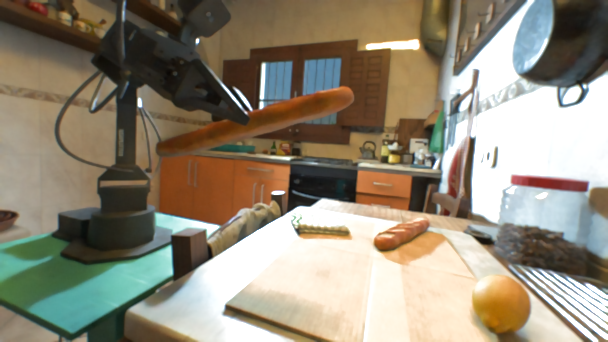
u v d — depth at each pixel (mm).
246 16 2893
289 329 234
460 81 1480
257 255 391
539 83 585
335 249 426
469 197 1141
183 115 2946
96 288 397
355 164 2056
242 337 222
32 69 1679
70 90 1888
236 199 2345
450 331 243
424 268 377
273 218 669
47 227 1832
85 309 347
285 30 2726
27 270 434
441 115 1783
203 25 293
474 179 1100
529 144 703
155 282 425
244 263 361
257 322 243
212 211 2454
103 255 489
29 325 1197
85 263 466
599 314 345
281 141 2693
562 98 586
